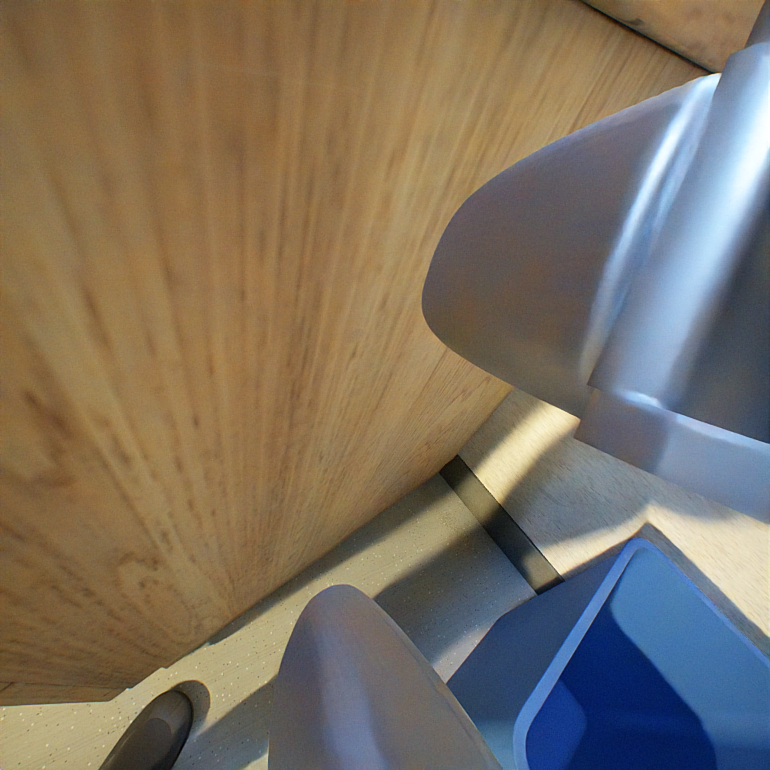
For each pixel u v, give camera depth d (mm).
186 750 472
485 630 658
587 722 601
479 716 386
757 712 420
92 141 69
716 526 451
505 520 722
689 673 465
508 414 638
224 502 222
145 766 431
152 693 496
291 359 158
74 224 76
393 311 182
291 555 461
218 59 71
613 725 563
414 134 113
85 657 266
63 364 96
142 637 318
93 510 149
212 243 98
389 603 643
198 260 99
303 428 215
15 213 69
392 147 111
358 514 551
